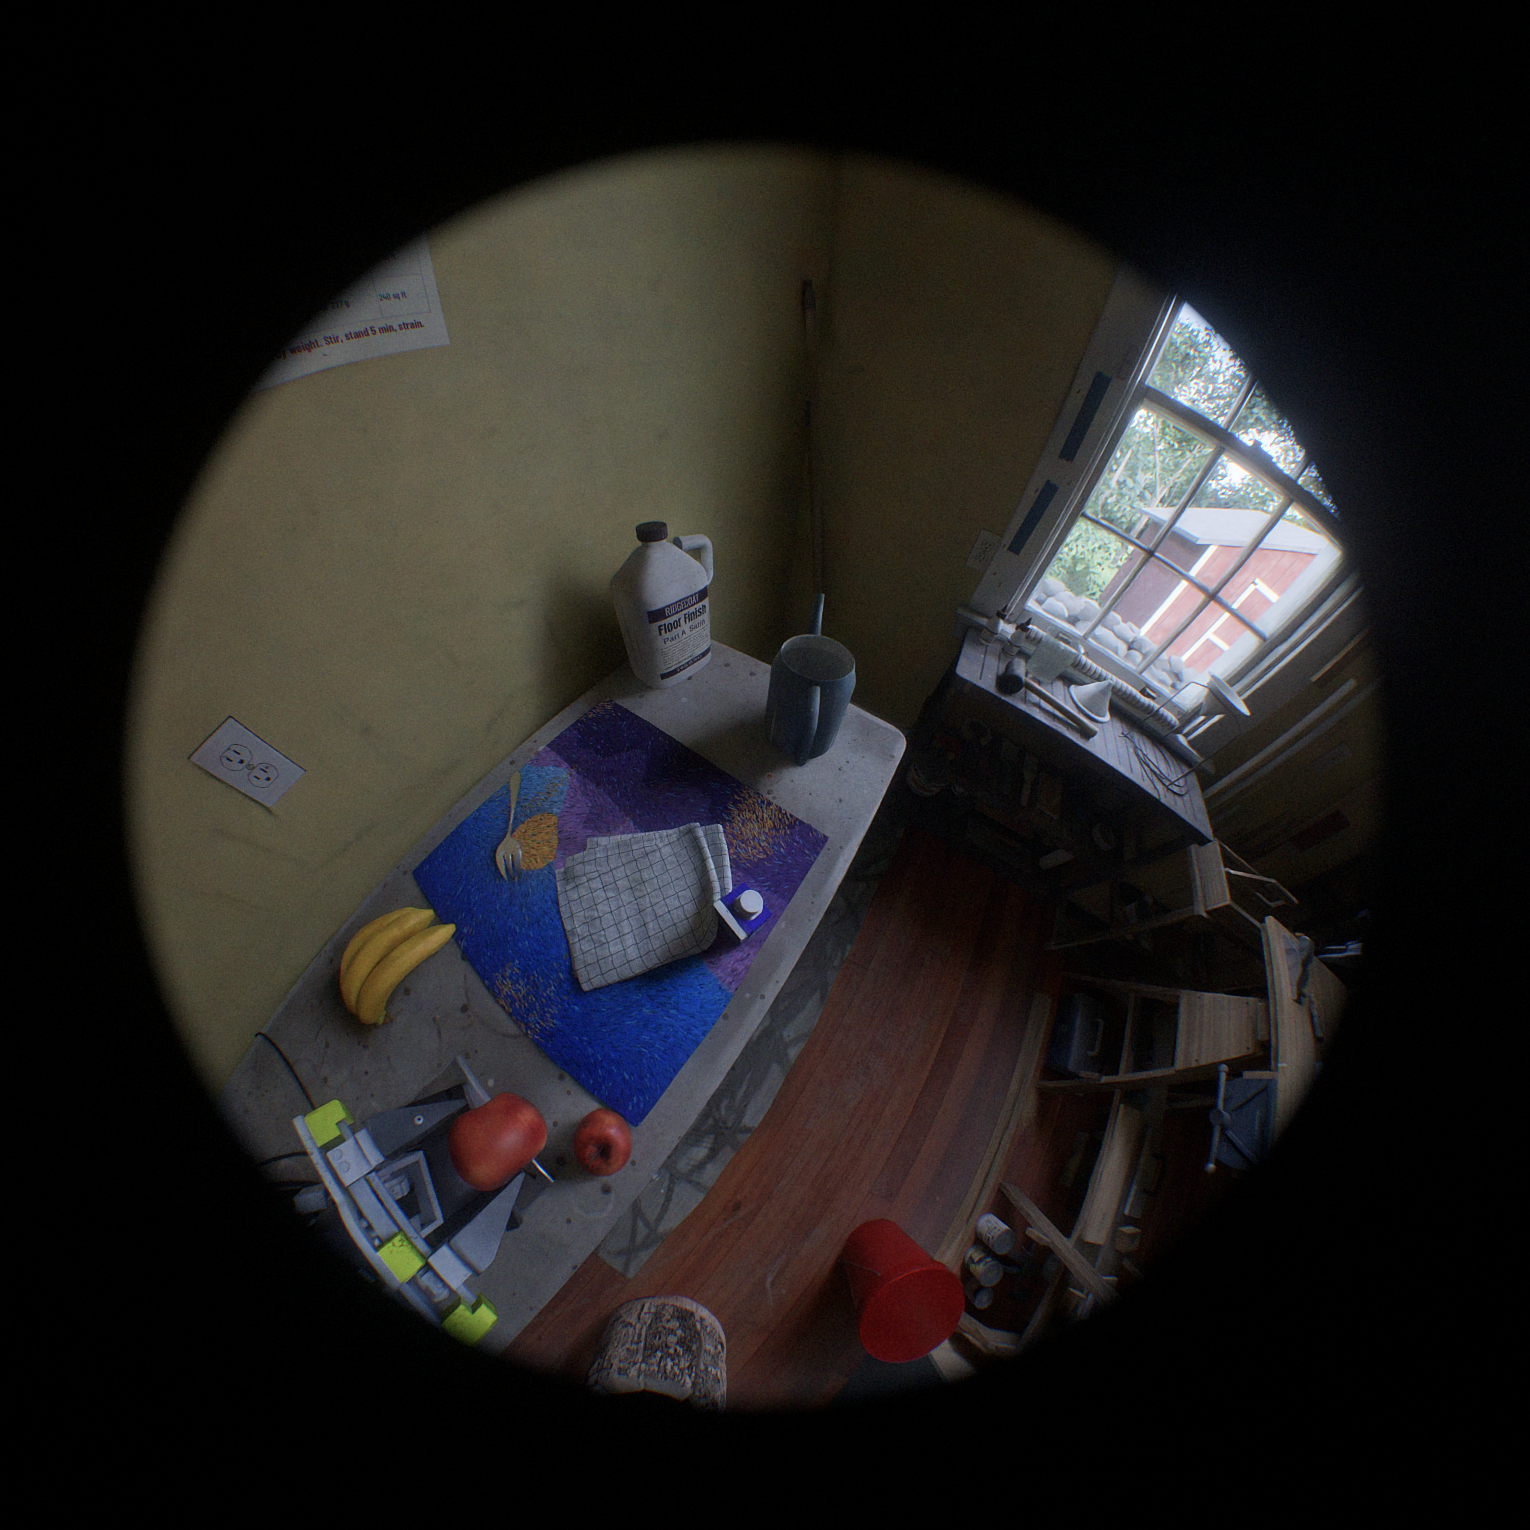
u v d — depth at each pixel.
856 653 1.261
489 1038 0.300
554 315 0.213
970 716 1.151
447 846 0.424
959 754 0.971
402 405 0.172
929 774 1.181
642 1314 0.353
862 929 1.093
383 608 0.277
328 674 0.249
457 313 0.145
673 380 0.395
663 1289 0.437
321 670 0.240
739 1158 0.688
